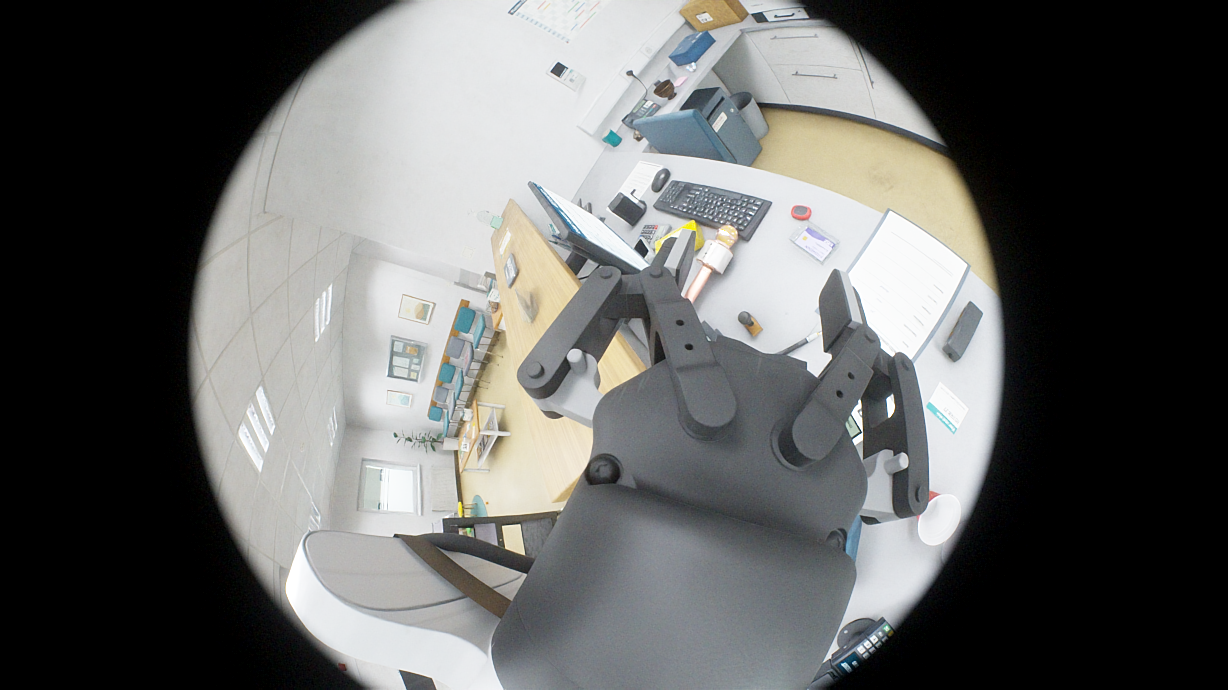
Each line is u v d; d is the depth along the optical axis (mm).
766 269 555
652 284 94
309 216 903
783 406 61
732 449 58
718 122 1100
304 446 1942
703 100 1036
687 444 61
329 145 731
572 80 1036
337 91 544
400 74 678
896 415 53
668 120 725
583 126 1233
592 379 83
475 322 4227
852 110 659
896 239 302
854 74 428
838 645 177
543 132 1228
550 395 81
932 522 153
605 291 95
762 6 391
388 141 909
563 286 554
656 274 95
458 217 1374
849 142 803
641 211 939
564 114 1190
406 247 1342
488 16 616
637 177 1052
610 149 1334
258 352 1005
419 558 51
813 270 461
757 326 540
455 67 787
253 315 875
